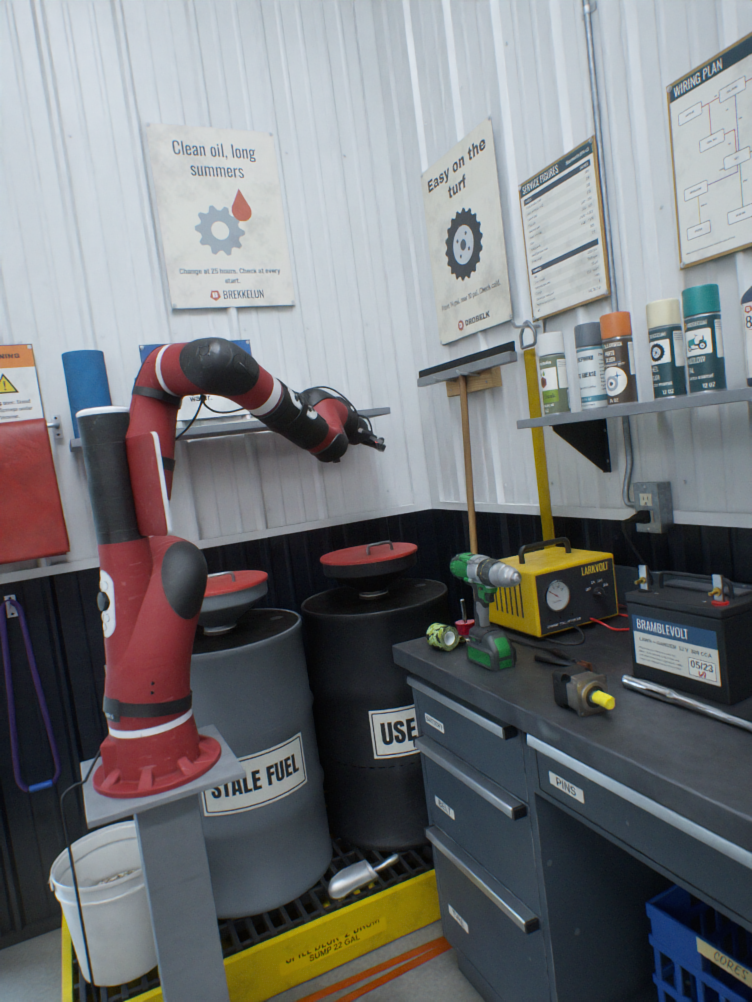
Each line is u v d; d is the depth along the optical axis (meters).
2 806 2.017
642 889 1.361
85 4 2.074
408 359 2.541
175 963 1.126
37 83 2.024
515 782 1.294
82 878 1.758
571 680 1.131
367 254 2.481
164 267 2.187
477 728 1.394
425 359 2.493
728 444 1.432
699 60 1.365
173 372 1.292
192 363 1.256
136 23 2.136
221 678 1.748
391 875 1.902
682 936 1.159
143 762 1.082
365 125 2.469
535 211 1.827
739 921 0.864
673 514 1.565
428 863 1.930
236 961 1.652
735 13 1.285
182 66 2.197
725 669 1.077
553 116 1.749
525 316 1.944
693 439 1.507
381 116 2.473
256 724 1.783
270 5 2.314
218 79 2.246
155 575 1.118
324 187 2.409
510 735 1.254
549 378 1.669
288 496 2.377
